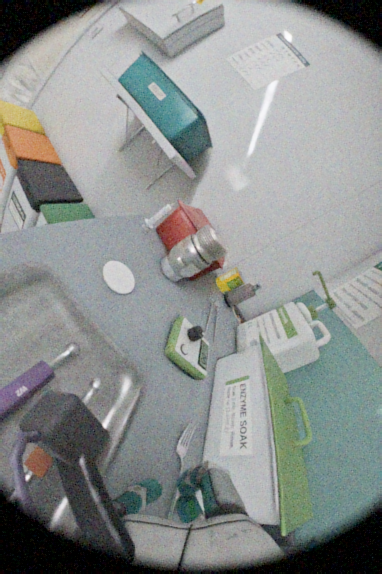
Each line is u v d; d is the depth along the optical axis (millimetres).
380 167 404
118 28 293
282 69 339
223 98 442
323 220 560
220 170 567
